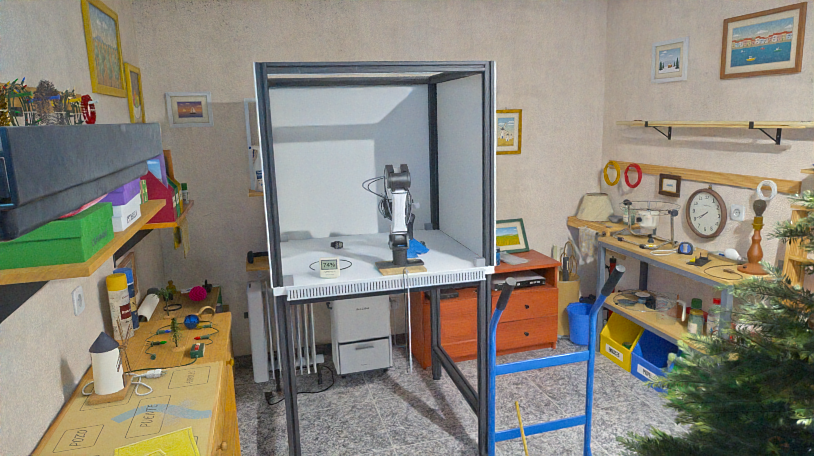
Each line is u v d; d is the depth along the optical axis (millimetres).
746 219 2808
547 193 3879
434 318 3160
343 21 3292
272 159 2021
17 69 1440
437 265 2355
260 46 3190
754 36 2665
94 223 1198
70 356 1644
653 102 3392
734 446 997
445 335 3357
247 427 2801
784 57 2527
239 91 3203
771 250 2684
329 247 2741
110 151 347
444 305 3316
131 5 2955
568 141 3851
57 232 1100
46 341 1479
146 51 3034
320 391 3136
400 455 2533
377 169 2980
